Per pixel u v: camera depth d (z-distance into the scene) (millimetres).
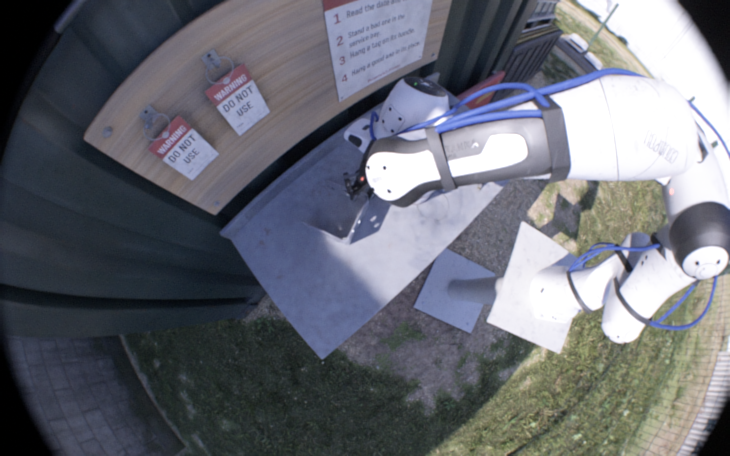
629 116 95
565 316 588
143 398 1155
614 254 345
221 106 275
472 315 1449
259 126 398
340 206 641
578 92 130
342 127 705
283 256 613
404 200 297
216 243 667
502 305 611
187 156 291
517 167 180
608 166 136
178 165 288
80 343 776
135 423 856
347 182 498
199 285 748
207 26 166
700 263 60
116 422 665
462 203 645
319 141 700
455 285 1364
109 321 384
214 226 602
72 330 232
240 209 712
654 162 93
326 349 566
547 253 641
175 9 129
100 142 149
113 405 762
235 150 398
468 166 212
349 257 614
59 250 172
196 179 368
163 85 185
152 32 129
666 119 63
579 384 1248
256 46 250
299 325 577
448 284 1491
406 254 616
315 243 620
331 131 683
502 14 641
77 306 252
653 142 84
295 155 718
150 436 899
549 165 160
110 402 751
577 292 426
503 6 595
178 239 505
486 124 182
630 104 90
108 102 127
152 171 269
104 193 233
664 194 119
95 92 124
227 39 206
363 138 404
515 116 156
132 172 286
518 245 646
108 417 619
